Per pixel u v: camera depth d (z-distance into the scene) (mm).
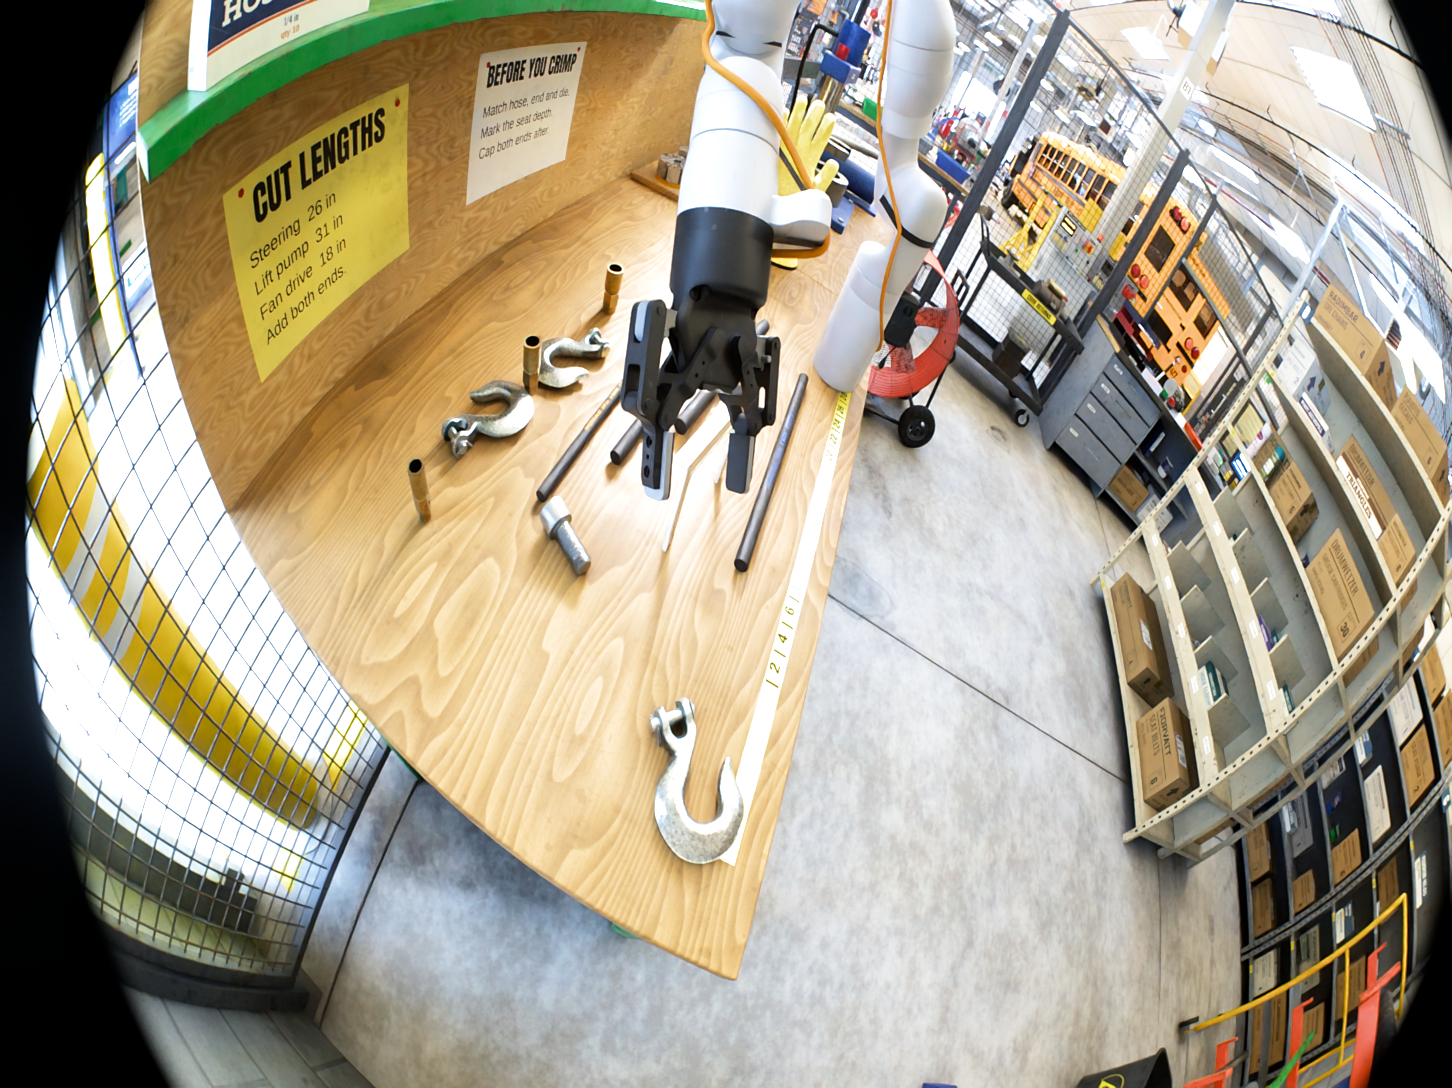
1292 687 1213
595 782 368
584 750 378
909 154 615
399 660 334
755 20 272
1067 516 3035
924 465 2488
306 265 304
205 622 657
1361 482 815
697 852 360
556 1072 694
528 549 449
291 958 426
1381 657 646
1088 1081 932
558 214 793
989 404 3354
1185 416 8233
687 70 985
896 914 1216
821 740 1443
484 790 321
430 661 349
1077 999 1185
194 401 191
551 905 910
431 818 873
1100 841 1638
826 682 1561
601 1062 751
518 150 596
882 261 670
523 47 478
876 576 1910
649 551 509
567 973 840
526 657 395
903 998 1074
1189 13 2833
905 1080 929
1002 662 1961
